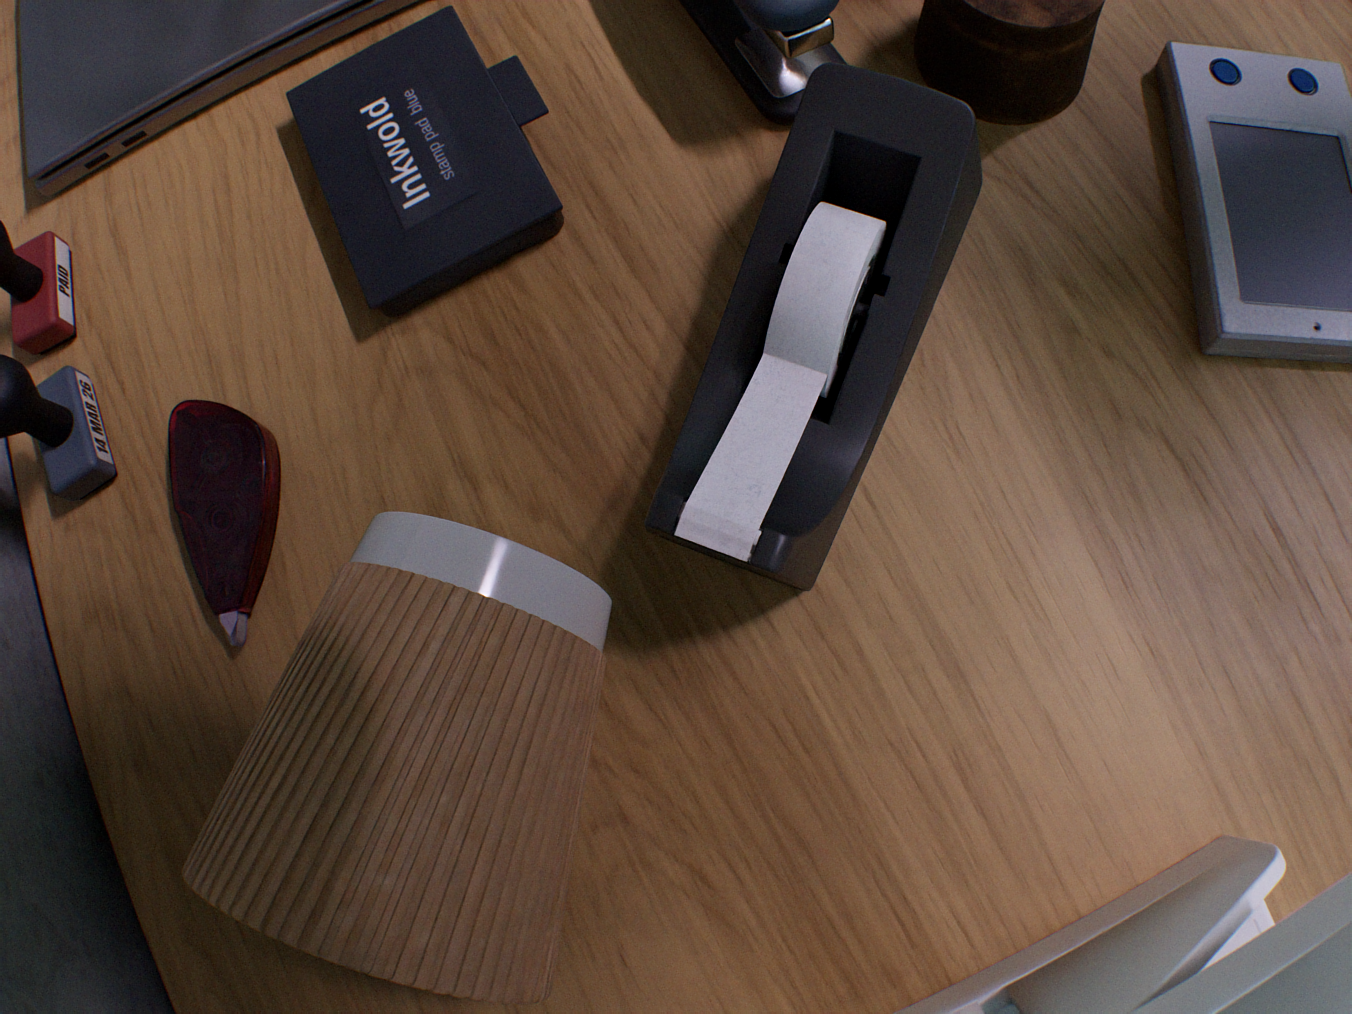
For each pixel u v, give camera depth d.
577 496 0.325
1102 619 0.299
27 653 0.344
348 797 0.217
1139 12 0.353
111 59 0.372
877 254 0.295
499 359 0.340
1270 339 0.298
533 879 0.233
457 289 0.348
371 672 0.231
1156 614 0.298
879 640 0.305
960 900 0.283
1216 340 0.303
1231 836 0.272
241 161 0.374
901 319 0.284
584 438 0.330
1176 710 0.290
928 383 0.323
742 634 0.309
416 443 0.335
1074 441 0.314
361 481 0.334
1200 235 0.312
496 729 0.233
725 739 0.302
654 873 0.294
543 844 0.237
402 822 0.217
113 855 0.338
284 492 0.336
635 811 0.299
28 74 0.378
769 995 0.281
